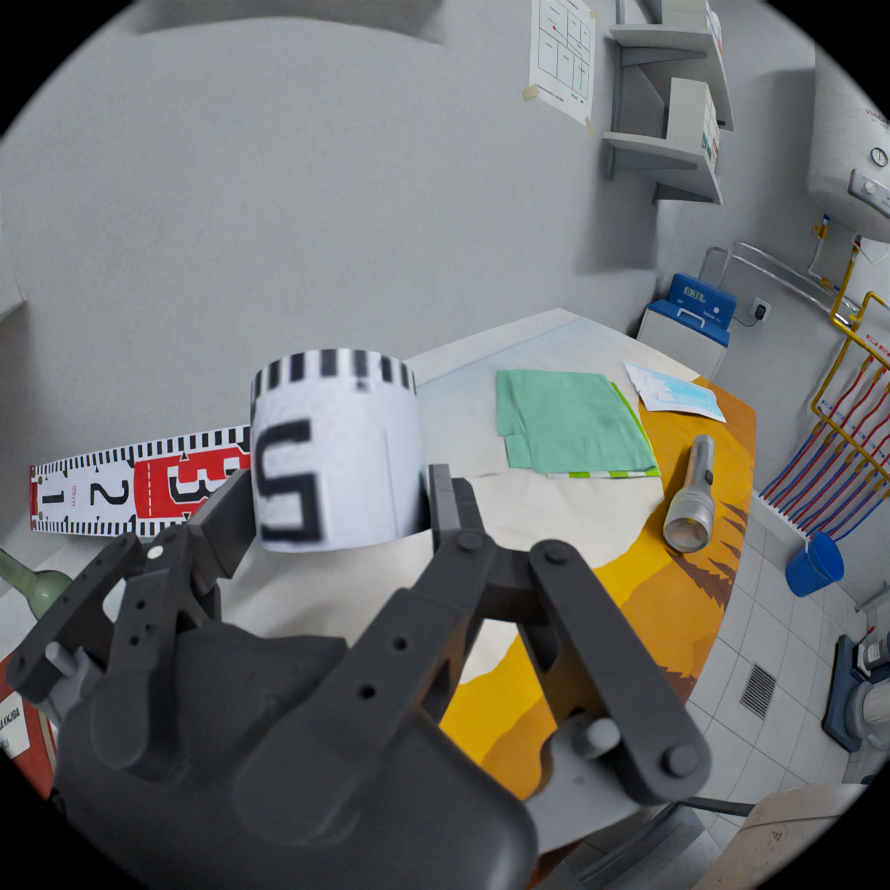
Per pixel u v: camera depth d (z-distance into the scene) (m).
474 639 0.063
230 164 0.151
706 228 0.868
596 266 0.652
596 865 0.203
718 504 0.247
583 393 0.357
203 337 0.227
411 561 0.216
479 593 0.056
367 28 0.112
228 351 0.254
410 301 0.378
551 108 0.293
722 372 1.135
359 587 0.198
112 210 0.100
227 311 0.232
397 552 0.221
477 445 0.305
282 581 0.195
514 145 0.312
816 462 0.822
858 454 0.566
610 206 0.548
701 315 0.941
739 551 0.203
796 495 0.923
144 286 0.159
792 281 0.662
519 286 0.506
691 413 0.363
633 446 0.288
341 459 0.085
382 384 0.098
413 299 0.380
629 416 0.313
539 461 0.283
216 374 0.256
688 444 0.314
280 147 0.168
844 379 0.599
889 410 0.411
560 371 0.417
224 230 0.186
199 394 0.251
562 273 0.572
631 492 0.263
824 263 0.494
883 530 0.474
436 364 0.419
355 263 0.298
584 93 0.295
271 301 0.259
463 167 0.297
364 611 0.186
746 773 0.319
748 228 0.712
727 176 0.646
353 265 0.298
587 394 0.355
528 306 0.557
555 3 0.131
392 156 0.240
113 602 0.145
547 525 0.240
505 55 0.196
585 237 0.553
